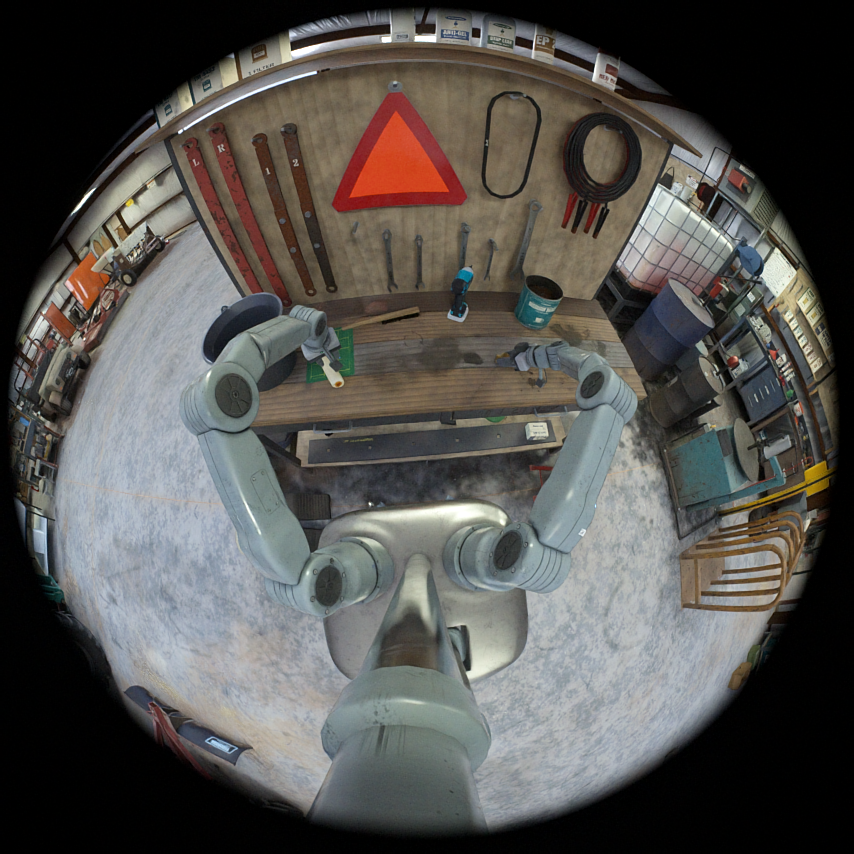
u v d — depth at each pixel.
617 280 1.898
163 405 1.807
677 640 0.978
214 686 0.868
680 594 1.161
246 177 0.438
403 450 1.456
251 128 0.294
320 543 0.549
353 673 0.414
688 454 1.391
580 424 0.392
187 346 2.105
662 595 1.191
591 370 0.412
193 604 1.151
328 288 0.897
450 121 0.392
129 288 3.147
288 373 0.832
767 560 0.991
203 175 0.348
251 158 0.386
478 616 0.475
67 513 1.129
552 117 0.333
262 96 0.207
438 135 0.435
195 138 0.220
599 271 0.877
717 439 1.101
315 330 0.482
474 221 0.717
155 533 1.327
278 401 0.802
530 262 0.874
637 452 1.669
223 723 0.689
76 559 0.925
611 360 0.897
